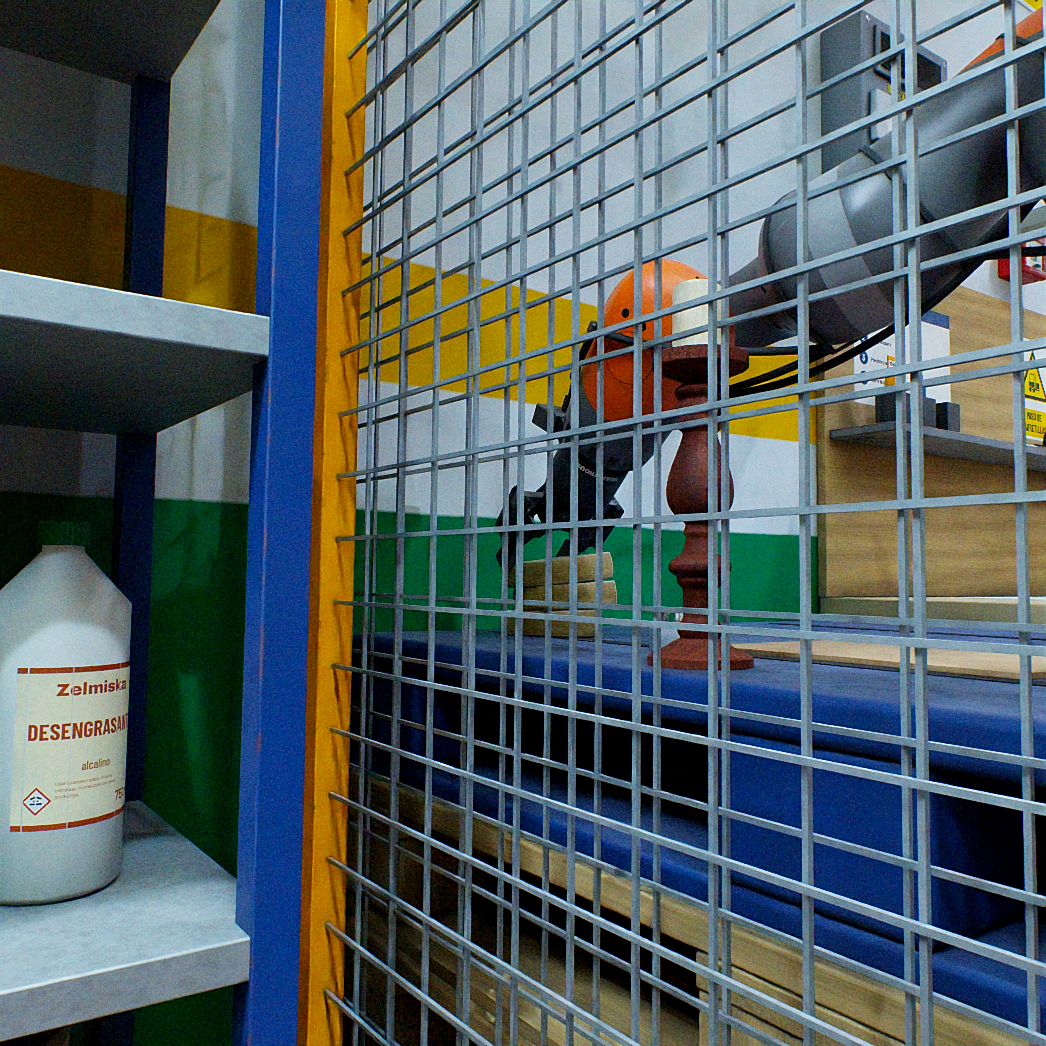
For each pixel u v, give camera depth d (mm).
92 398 688
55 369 591
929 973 326
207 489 952
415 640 907
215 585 952
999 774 440
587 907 989
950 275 717
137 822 767
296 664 550
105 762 601
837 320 747
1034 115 650
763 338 898
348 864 970
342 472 747
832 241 715
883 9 1715
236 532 967
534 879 1078
